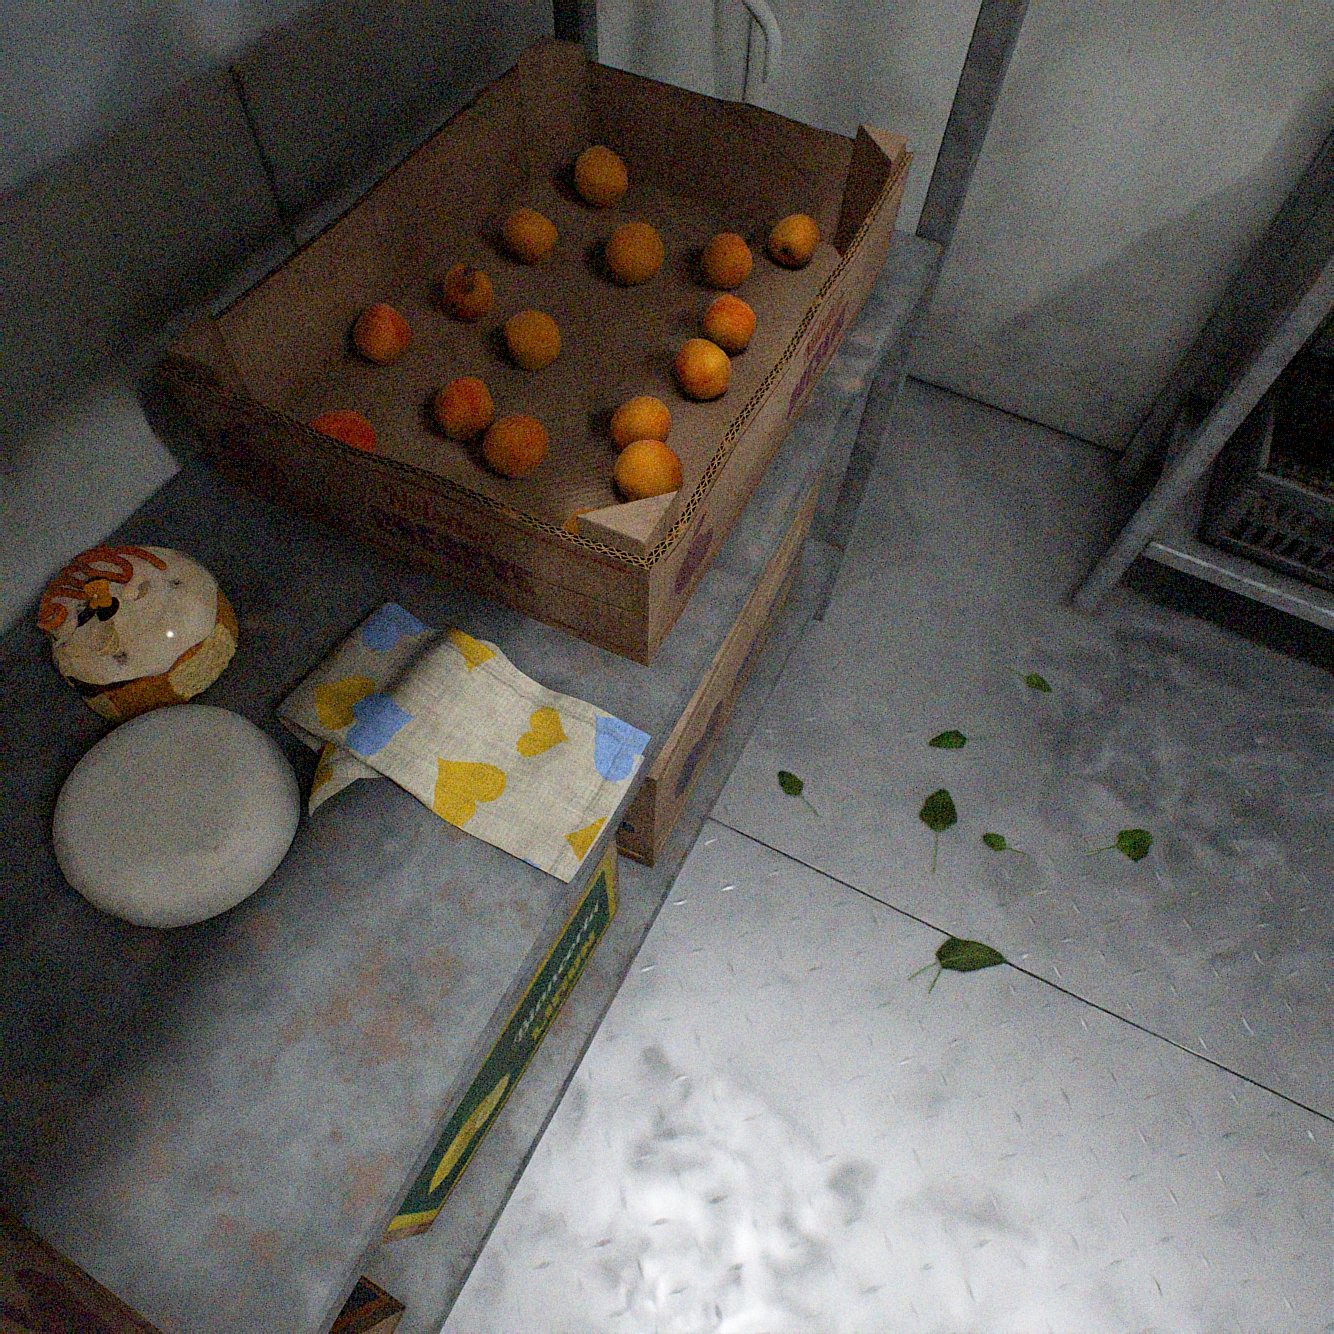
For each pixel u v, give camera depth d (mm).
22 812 476
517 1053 736
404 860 470
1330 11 942
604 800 488
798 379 589
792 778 1171
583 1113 961
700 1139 951
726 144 722
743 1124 960
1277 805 1177
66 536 595
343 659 508
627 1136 950
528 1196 918
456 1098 424
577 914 713
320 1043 422
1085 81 1106
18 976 432
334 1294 372
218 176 585
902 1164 945
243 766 440
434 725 493
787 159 708
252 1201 387
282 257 664
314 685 497
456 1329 856
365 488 513
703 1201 921
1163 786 1186
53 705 509
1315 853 1143
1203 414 1304
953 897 1098
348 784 488
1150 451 1407
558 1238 900
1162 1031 1023
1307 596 1135
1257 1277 898
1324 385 1256
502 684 511
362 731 476
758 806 1152
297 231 667
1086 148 1166
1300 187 1050
